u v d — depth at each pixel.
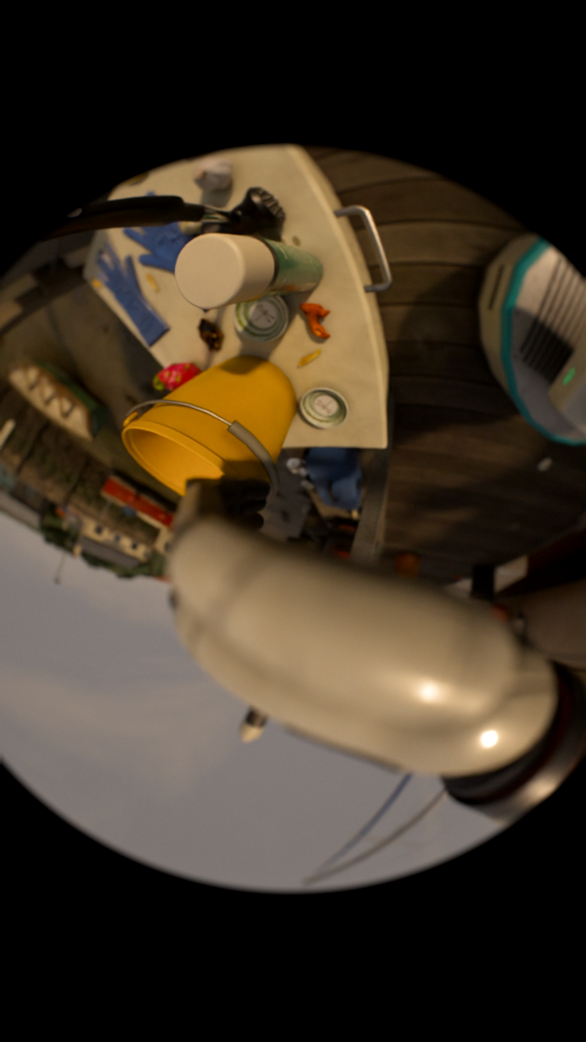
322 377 0.264
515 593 1.319
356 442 0.380
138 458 0.268
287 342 0.217
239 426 0.181
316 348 0.215
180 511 0.059
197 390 0.188
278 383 0.264
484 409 0.435
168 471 0.346
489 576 1.444
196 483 0.084
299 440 0.446
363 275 0.160
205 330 0.209
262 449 0.209
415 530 1.634
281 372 0.272
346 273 0.090
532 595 0.922
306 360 0.240
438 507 1.167
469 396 0.437
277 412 0.266
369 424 0.321
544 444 0.311
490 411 0.422
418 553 2.128
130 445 0.228
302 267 0.069
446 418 0.590
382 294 0.269
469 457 0.681
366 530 0.412
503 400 0.343
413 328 0.337
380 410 0.281
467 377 0.379
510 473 0.571
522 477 0.527
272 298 0.141
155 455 0.303
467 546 1.426
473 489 0.835
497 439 0.495
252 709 2.108
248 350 0.246
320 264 0.082
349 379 0.250
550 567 0.861
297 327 0.188
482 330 0.170
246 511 0.152
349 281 0.100
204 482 0.088
